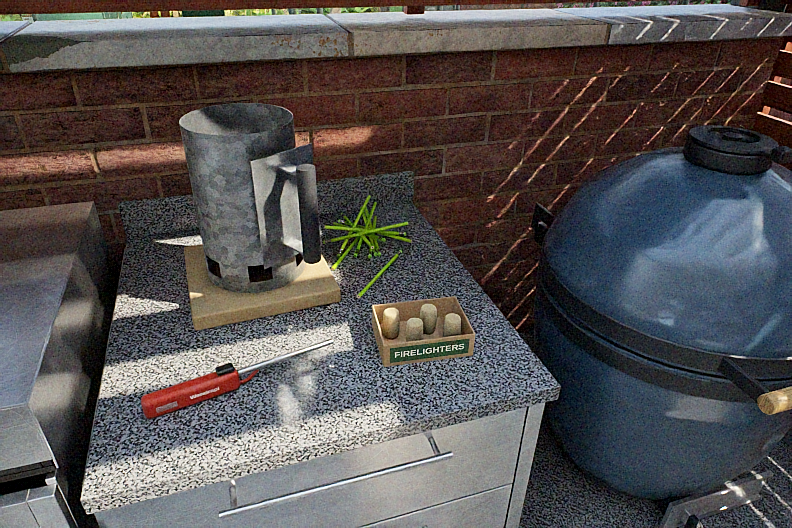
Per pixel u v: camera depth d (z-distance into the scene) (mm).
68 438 756
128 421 778
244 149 863
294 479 816
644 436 1027
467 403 819
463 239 1546
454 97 1321
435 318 934
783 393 810
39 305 784
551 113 1429
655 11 1524
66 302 816
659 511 1258
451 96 1318
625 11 1512
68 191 1158
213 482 725
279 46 1116
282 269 1003
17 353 697
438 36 1206
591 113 1466
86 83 1069
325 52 1149
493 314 1008
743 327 863
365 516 916
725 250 871
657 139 1581
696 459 1025
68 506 718
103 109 1104
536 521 1231
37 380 662
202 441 750
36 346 709
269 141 879
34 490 681
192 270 1061
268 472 791
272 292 1002
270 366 879
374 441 783
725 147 930
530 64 1339
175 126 1159
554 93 1401
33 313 768
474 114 1365
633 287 927
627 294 933
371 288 1073
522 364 894
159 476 702
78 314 865
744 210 892
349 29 1173
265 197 883
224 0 1149
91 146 1132
